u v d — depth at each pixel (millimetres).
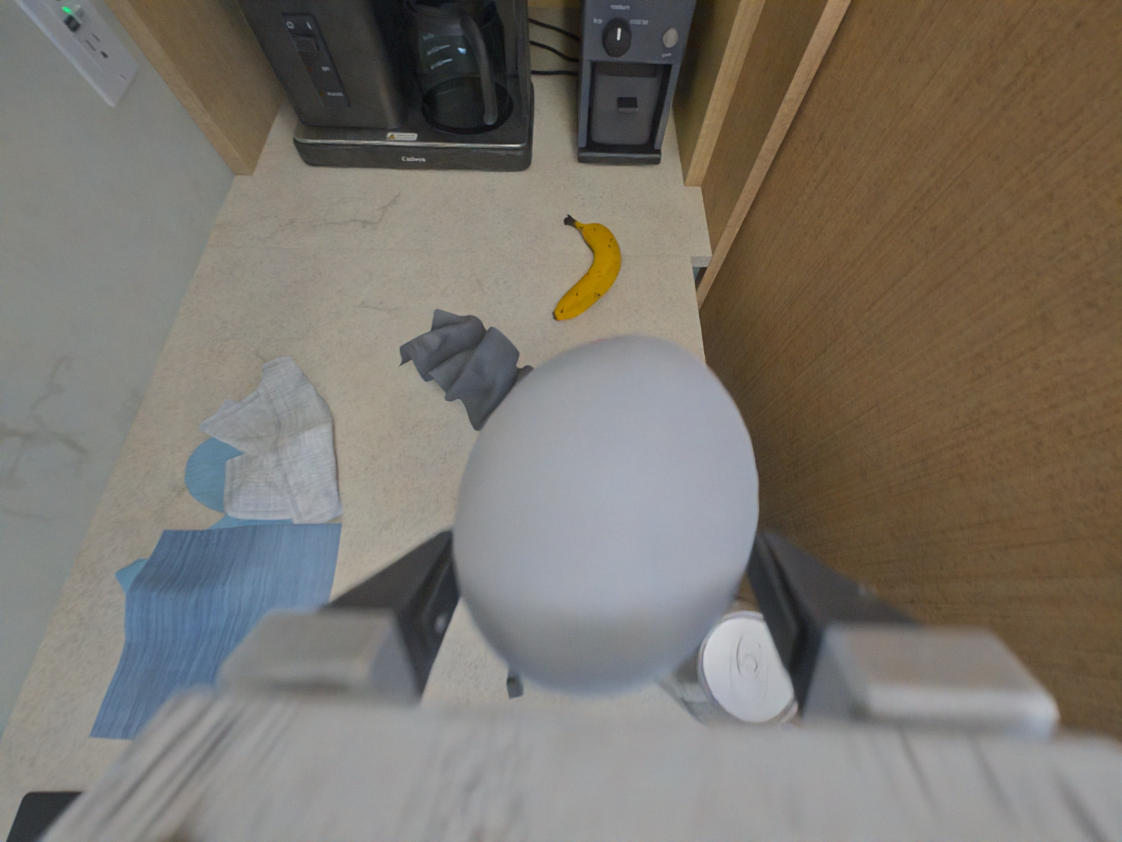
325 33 498
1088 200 216
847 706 57
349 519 437
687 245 590
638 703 384
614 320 540
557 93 708
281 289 543
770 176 476
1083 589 236
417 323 529
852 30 346
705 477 71
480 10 498
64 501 407
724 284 612
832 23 349
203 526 431
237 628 395
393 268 561
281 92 677
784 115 415
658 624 69
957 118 274
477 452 84
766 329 518
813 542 474
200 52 524
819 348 428
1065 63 219
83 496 423
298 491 434
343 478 453
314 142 591
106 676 380
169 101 512
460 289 551
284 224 584
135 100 471
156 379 490
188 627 391
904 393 336
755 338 545
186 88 510
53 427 397
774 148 445
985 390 276
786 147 443
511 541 70
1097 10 205
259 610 402
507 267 567
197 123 548
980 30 255
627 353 83
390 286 549
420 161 612
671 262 578
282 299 537
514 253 576
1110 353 214
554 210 608
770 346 514
